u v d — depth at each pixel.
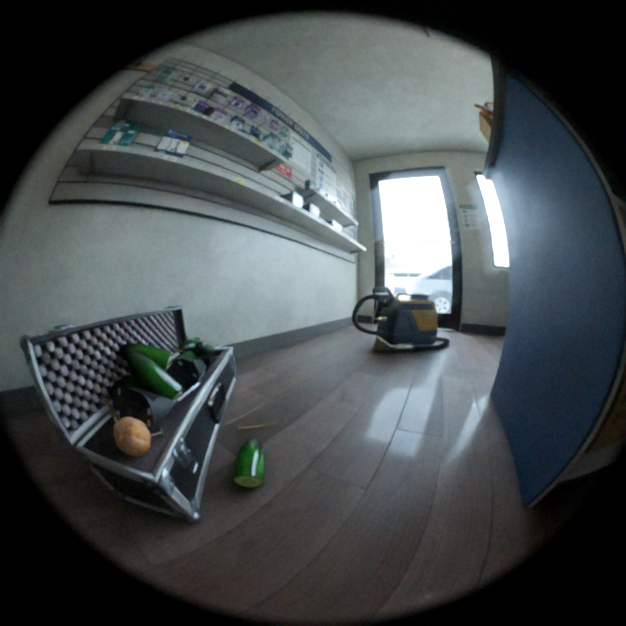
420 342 1.185
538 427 0.155
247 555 0.083
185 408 0.272
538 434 0.145
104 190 0.257
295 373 0.801
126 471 0.094
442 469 0.245
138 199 0.393
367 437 0.392
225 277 0.832
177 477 0.148
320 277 1.537
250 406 0.523
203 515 0.140
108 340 0.234
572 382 0.104
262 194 0.733
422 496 0.191
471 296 1.588
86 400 0.146
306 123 1.079
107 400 0.179
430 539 0.093
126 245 0.424
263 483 0.232
